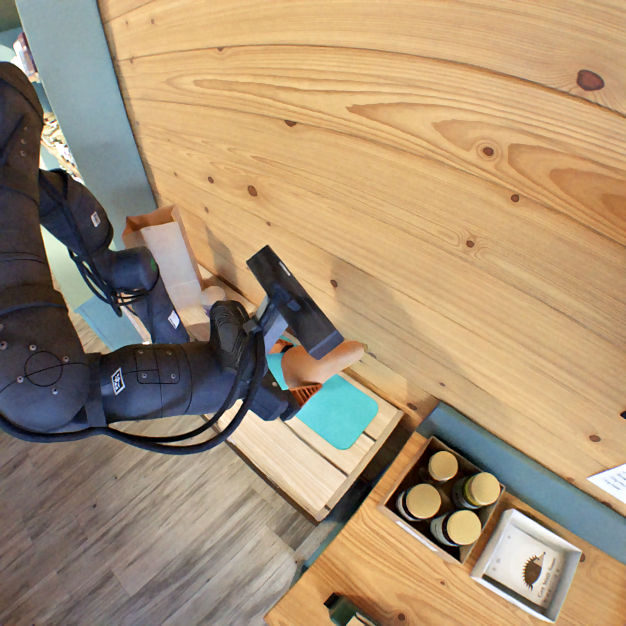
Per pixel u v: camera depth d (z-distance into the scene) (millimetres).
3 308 153
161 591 978
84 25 530
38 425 149
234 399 287
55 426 165
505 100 229
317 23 292
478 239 338
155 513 1221
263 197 579
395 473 615
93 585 945
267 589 1023
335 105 355
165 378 233
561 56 173
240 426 663
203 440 1496
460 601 420
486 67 221
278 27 325
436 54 242
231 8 342
